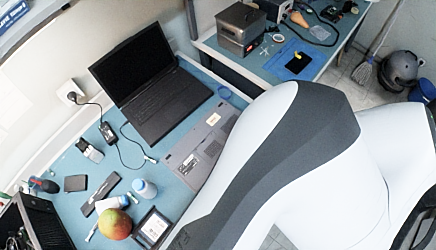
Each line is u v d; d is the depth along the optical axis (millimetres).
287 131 105
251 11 809
